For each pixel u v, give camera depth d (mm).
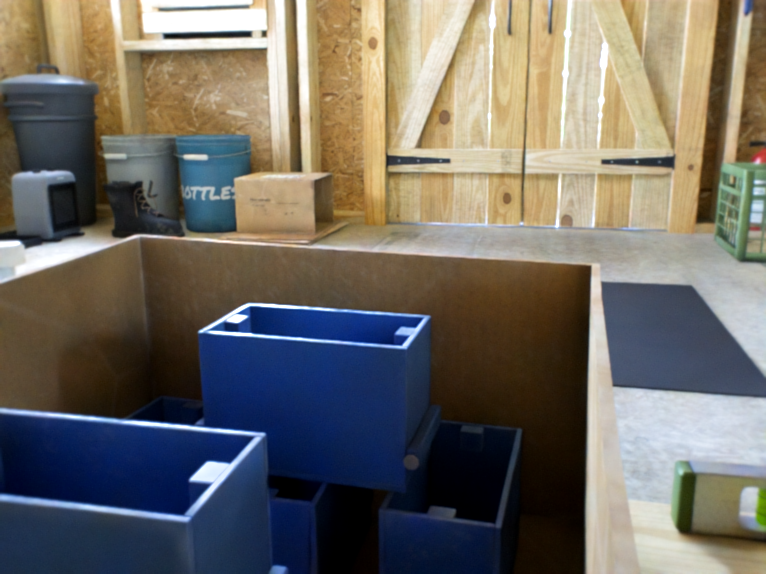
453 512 323
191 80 3223
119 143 2839
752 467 437
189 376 492
